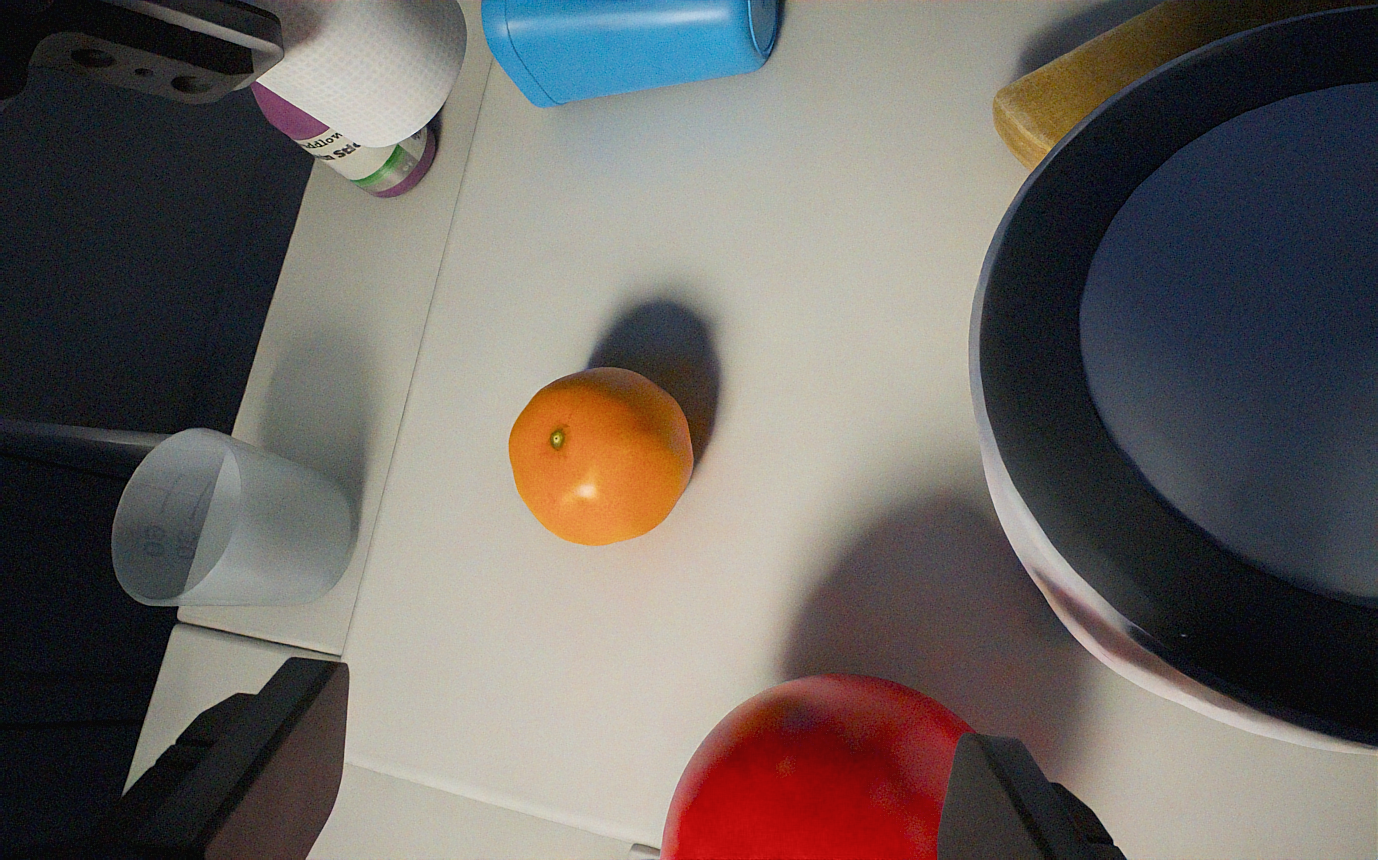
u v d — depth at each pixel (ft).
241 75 0.547
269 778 0.307
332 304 1.413
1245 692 0.356
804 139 1.093
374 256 1.410
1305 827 0.713
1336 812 0.708
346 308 1.398
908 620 0.875
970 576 0.866
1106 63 0.875
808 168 1.078
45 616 4.230
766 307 1.041
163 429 3.164
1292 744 0.732
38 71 2.784
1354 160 0.394
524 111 1.290
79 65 0.501
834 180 1.059
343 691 0.379
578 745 0.965
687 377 1.053
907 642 0.869
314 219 1.491
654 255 1.125
